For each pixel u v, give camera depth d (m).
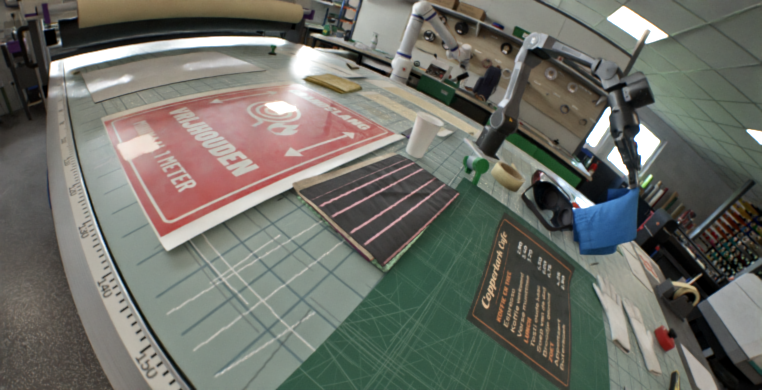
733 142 1.181
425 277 0.318
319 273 0.284
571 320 0.322
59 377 0.523
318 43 4.953
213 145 0.408
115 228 0.237
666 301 0.496
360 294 0.278
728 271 1.737
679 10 0.687
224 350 0.193
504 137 0.726
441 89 2.262
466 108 2.905
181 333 0.190
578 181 1.824
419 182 0.477
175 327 0.191
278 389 0.181
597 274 0.467
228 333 0.206
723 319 0.594
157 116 0.435
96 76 0.533
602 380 0.238
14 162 1.065
